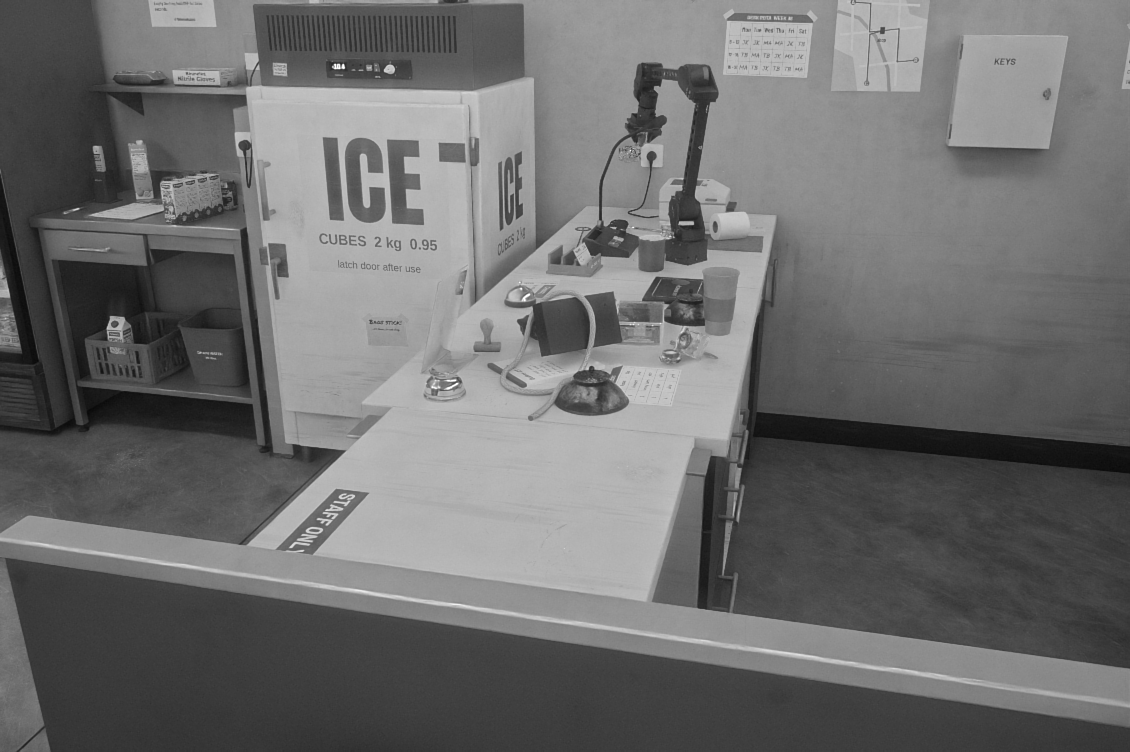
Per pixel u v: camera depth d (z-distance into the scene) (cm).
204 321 404.4
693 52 355.1
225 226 357.4
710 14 349.2
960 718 83.6
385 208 322.9
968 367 370.7
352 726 101.1
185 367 412.9
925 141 346.7
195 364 390.2
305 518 152.3
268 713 103.4
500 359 219.4
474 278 328.5
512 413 190.8
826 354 382.2
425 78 315.9
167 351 430.9
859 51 341.6
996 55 324.1
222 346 384.3
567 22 362.1
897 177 353.2
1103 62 325.1
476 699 95.8
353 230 328.5
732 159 365.0
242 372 391.2
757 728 89.0
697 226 300.4
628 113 368.3
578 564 139.8
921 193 353.1
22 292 377.8
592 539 146.3
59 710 111.2
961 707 83.2
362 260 331.6
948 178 349.1
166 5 397.6
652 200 377.6
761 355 388.7
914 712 84.5
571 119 374.2
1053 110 325.7
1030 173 342.1
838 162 356.3
